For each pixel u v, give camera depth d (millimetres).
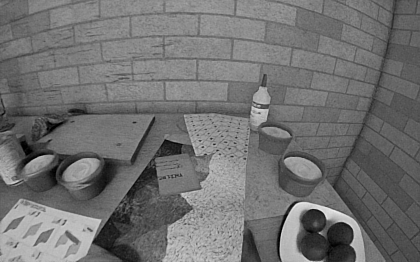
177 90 586
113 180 301
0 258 107
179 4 451
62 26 413
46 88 502
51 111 550
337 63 585
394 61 530
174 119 562
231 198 288
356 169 792
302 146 766
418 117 439
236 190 307
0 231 137
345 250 150
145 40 492
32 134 359
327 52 562
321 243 168
